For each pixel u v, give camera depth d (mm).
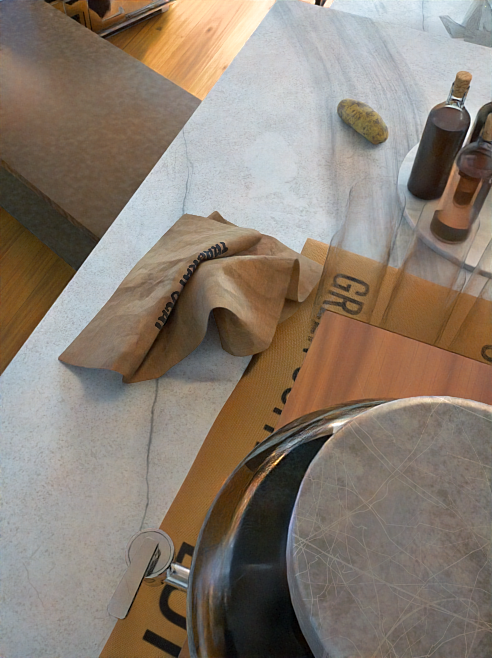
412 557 213
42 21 2261
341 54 1104
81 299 790
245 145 962
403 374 559
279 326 774
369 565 211
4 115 1964
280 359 748
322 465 229
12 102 2001
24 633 576
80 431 690
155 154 1886
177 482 661
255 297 720
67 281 2170
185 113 1998
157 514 641
